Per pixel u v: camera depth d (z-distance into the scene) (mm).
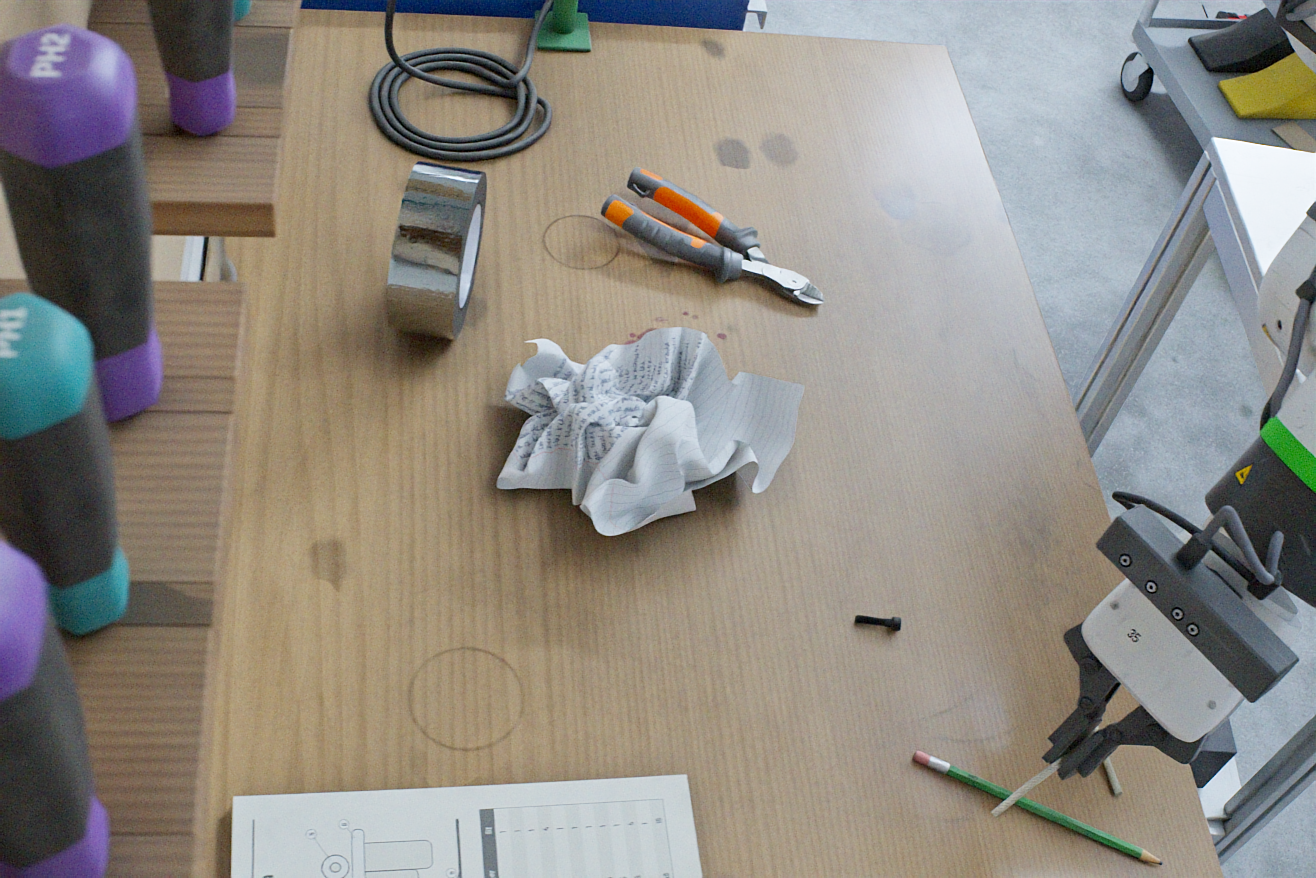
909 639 1003
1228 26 2912
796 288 1180
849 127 1334
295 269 1135
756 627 993
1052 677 999
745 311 1172
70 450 273
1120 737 886
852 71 1388
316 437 1040
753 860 889
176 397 370
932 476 1094
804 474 1079
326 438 1040
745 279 1194
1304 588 806
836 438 1104
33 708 225
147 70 505
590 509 976
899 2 3057
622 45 1364
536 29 1329
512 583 988
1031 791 943
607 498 993
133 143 303
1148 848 928
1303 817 1984
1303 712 2093
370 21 1337
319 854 841
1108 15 3151
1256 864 1930
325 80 1278
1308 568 801
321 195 1189
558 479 1037
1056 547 1069
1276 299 908
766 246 1222
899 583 1030
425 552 994
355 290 1130
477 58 1312
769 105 1338
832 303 1191
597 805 884
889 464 1096
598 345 1129
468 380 1090
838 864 895
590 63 1340
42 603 225
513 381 1059
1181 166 2851
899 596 1024
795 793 921
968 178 1314
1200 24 2895
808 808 915
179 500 351
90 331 329
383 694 924
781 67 1376
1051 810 928
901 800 927
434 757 903
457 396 1080
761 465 1053
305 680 923
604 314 1149
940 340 1182
